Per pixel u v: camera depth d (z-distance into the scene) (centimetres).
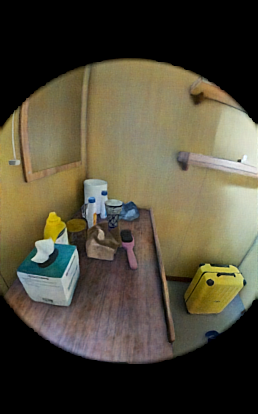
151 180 88.2
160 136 76.5
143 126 74.8
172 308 103.4
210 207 93.3
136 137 77.7
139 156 82.3
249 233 100.2
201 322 92.6
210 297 84.4
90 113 73.2
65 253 34.0
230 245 106.5
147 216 85.5
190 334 84.3
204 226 100.3
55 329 26.9
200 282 88.0
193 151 78.5
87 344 25.3
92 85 66.3
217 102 64.9
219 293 82.0
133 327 30.1
